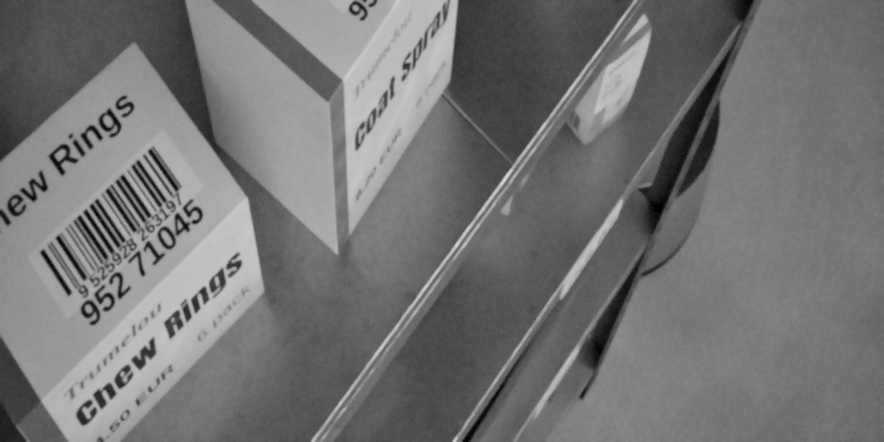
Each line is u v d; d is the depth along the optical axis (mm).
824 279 2155
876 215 2208
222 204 518
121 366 521
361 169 578
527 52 660
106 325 495
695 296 2128
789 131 2259
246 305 593
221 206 517
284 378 586
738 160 2231
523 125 644
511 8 670
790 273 2156
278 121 545
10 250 504
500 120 644
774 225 2188
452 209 624
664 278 2137
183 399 579
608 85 1024
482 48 659
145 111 531
